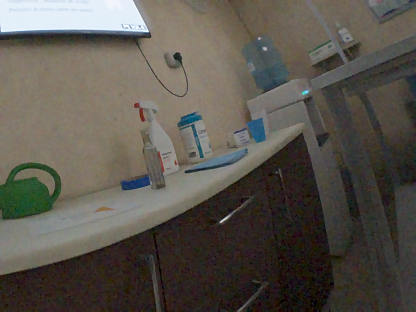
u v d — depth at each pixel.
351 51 0.694
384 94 0.540
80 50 0.934
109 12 0.961
